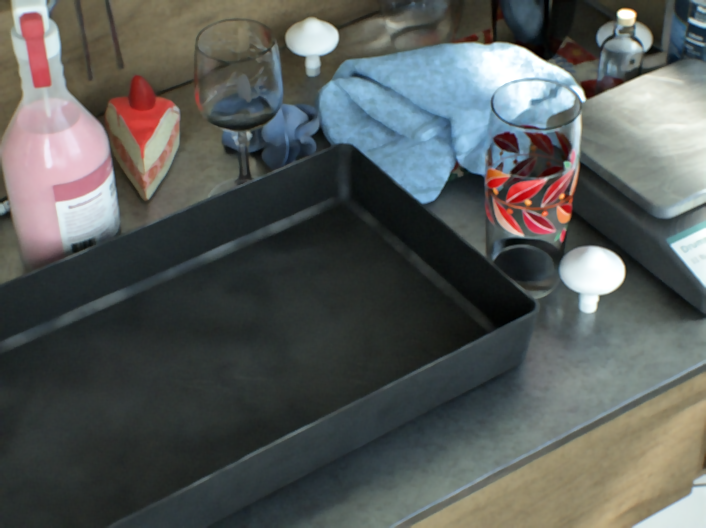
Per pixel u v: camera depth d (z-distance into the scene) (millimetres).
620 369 1261
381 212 1382
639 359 1269
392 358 1268
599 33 1535
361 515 1152
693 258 1304
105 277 1312
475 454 1195
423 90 1475
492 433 1211
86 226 1314
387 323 1299
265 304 1319
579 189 1379
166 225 1323
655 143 1371
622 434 1283
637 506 1364
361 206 1407
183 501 1102
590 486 1300
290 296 1326
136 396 1241
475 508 1196
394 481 1176
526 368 1263
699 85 1434
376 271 1348
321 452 1169
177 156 1482
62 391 1247
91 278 1305
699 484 1710
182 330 1297
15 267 1366
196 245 1352
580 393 1241
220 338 1289
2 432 1215
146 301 1324
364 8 1651
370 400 1163
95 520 1148
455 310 1310
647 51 1600
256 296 1327
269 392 1242
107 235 1338
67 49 1471
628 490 1339
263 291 1331
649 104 1414
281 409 1227
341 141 1471
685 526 1781
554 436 1207
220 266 1357
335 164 1400
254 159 1477
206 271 1352
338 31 1640
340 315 1307
